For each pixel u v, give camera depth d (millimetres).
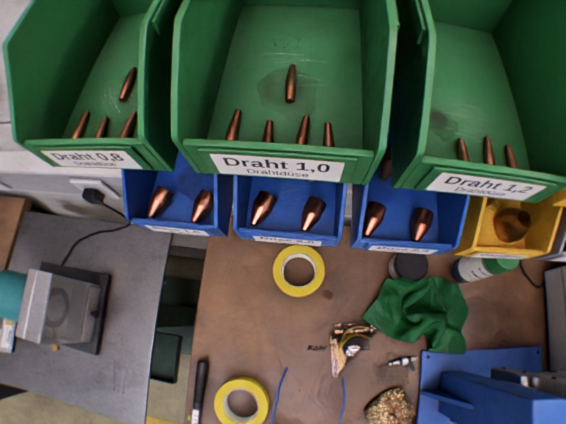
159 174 357
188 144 150
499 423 388
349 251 755
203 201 323
